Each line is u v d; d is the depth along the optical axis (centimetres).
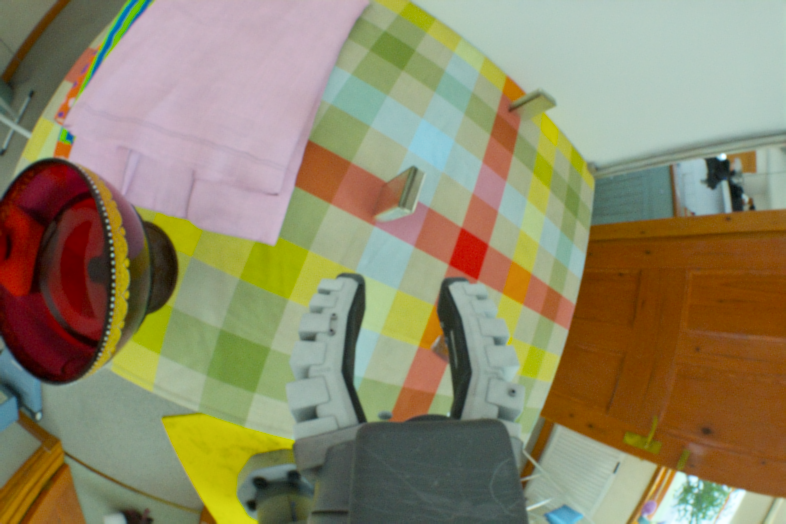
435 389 31.2
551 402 96.2
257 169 20.9
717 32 9.8
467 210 33.2
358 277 12.1
